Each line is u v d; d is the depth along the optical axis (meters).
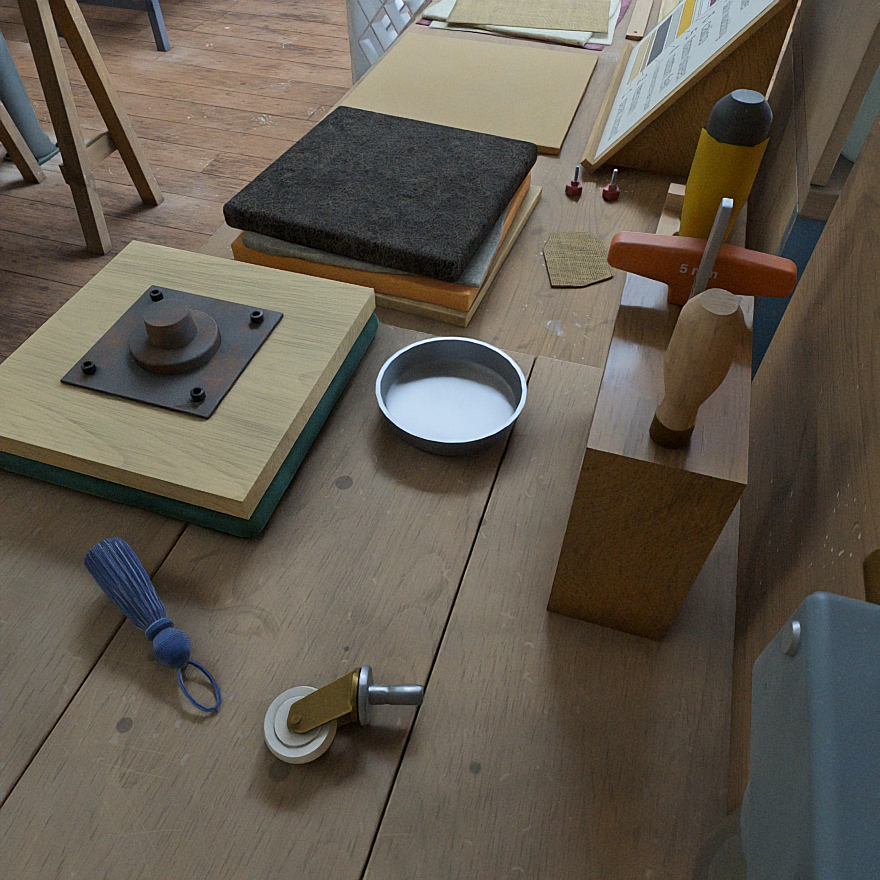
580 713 0.407
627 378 0.362
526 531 0.489
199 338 0.530
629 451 0.329
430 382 0.581
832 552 0.313
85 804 0.374
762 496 0.450
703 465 0.324
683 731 0.401
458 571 0.468
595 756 0.392
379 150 0.889
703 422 0.342
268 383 0.518
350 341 0.568
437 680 0.419
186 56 3.202
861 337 0.342
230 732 0.399
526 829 0.368
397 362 0.573
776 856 0.135
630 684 0.419
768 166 0.993
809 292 0.455
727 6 0.948
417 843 0.363
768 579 0.396
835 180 0.728
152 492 0.476
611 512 0.360
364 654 0.430
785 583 0.366
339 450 0.537
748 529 0.464
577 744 0.396
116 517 0.496
